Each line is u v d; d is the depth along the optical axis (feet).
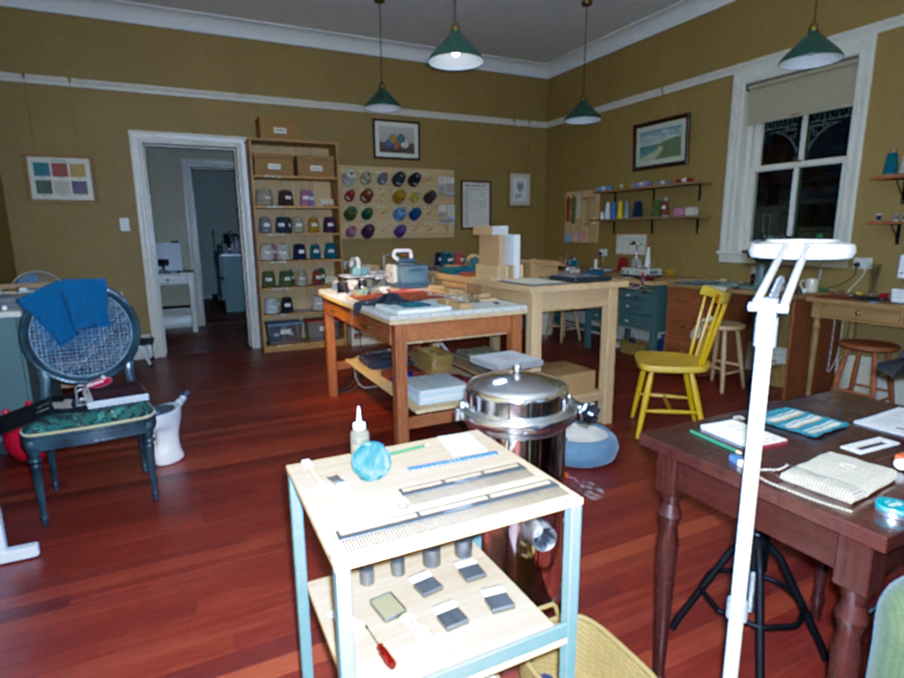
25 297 8.146
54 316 8.388
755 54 14.708
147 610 5.865
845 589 3.134
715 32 15.695
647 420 11.561
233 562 6.707
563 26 17.993
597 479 8.843
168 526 7.552
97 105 16.198
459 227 22.006
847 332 13.305
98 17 15.830
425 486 3.307
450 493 3.203
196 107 17.312
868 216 12.674
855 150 12.749
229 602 5.979
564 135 22.028
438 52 10.629
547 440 5.083
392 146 20.224
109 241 16.899
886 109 12.166
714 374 15.173
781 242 3.904
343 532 2.808
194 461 9.709
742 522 2.937
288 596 6.068
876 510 3.085
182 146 17.696
